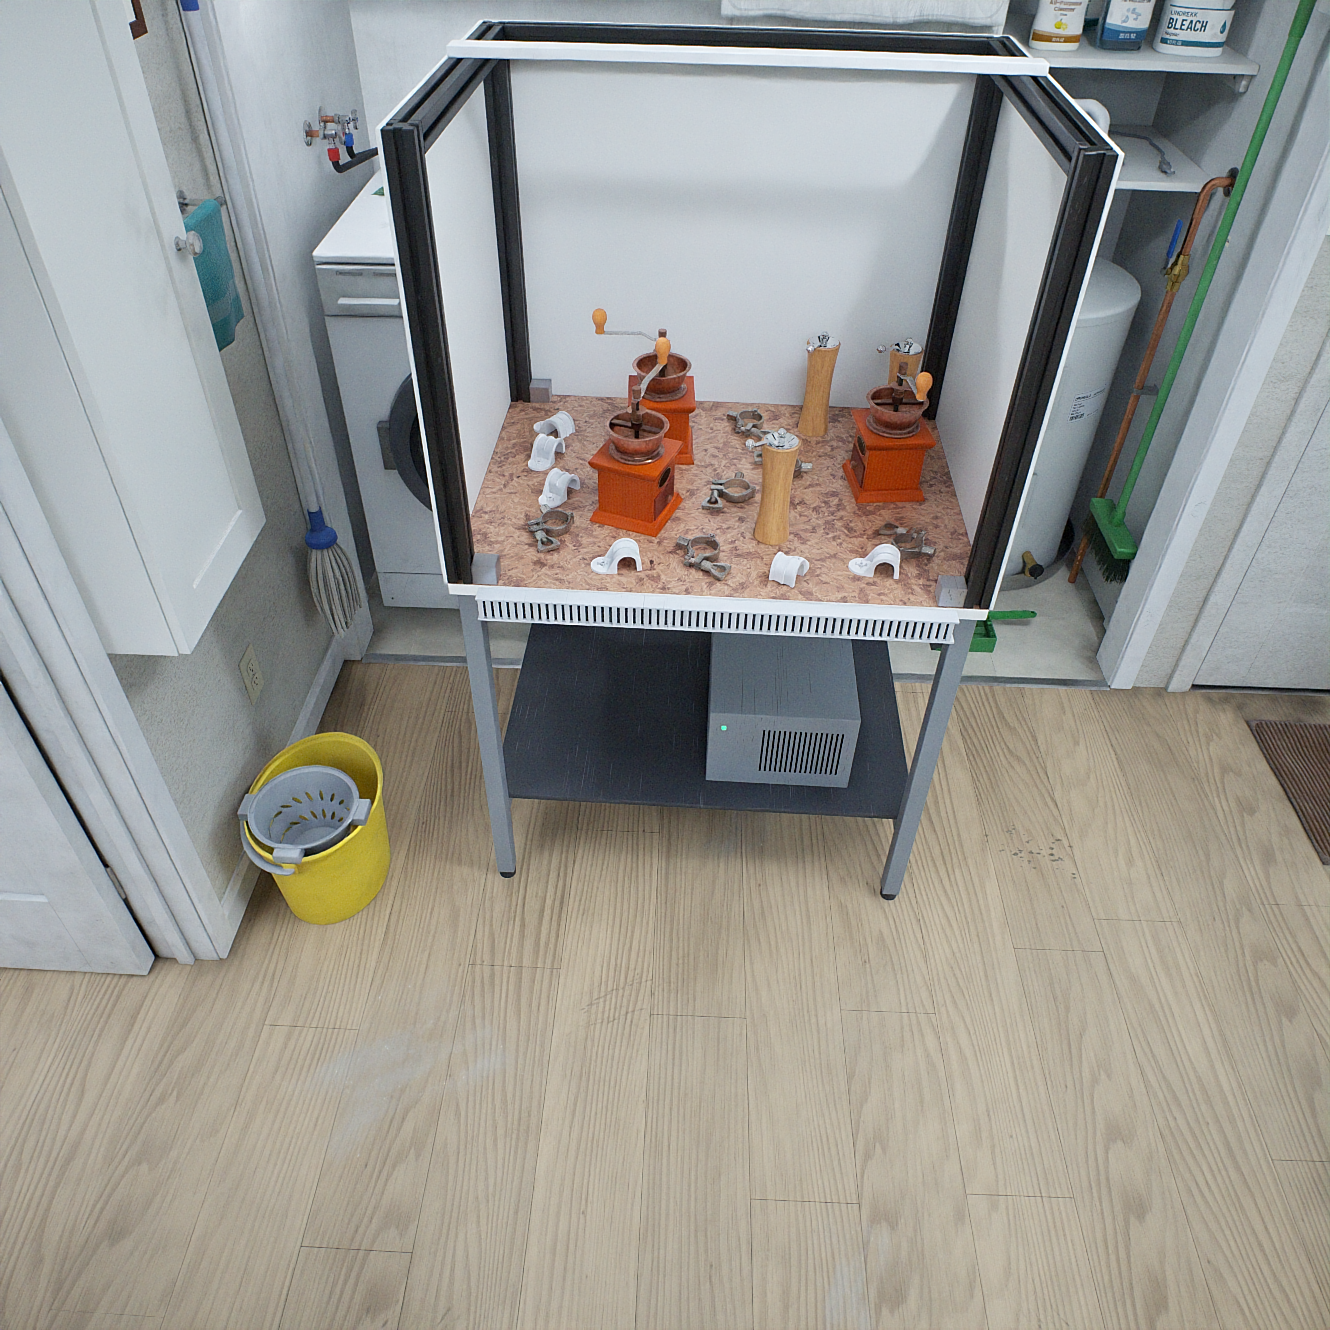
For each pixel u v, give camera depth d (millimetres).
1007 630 2806
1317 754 2465
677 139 1785
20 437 1312
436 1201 1694
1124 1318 1575
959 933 2091
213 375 1593
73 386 1261
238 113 1826
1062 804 2348
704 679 2307
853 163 1793
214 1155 1742
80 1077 1839
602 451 1729
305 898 2011
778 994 1984
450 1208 1686
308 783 2052
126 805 1712
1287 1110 1821
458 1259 1629
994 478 1489
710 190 1838
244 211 1837
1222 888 2179
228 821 2043
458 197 1587
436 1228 1662
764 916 2116
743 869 2203
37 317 1202
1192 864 2226
